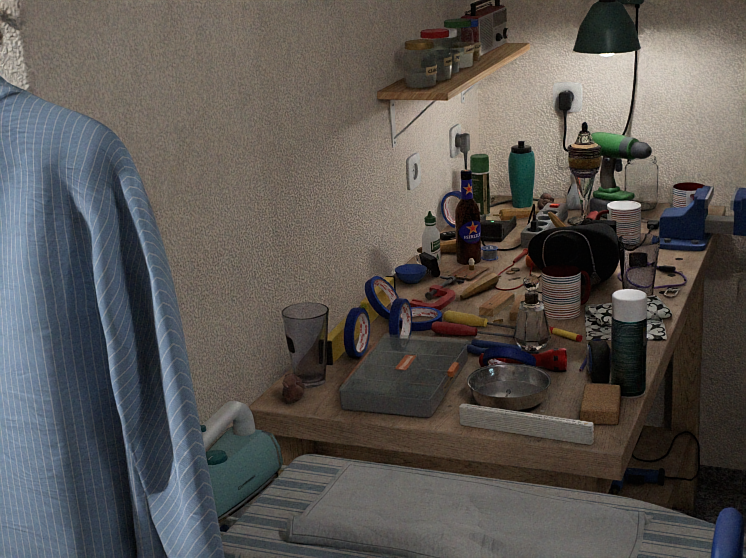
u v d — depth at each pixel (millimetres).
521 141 3347
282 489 1981
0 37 1615
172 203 1975
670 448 3347
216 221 2115
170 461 1638
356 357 2435
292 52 2349
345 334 2386
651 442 3395
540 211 3207
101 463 1659
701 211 2961
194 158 2030
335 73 2547
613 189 3240
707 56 3239
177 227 1995
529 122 3472
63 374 1596
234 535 1853
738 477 3573
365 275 2785
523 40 3404
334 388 2298
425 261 2872
